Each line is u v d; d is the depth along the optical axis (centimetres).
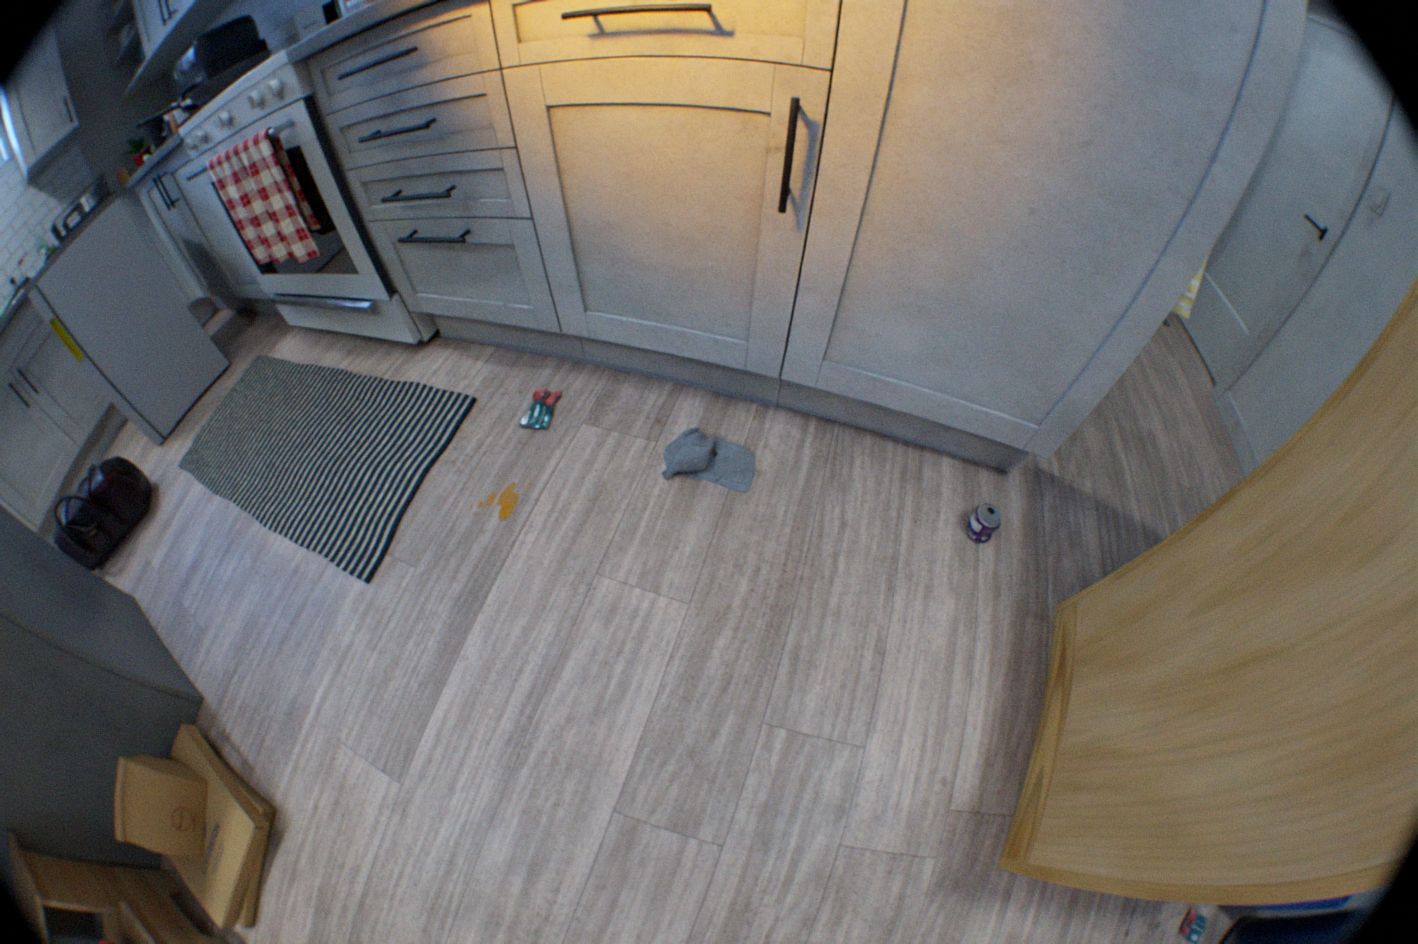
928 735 68.1
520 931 50.1
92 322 60.5
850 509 92.1
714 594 82.8
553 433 102.4
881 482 95.6
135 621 62.5
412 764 64.2
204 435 104.4
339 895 47.9
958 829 58.6
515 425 103.7
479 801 62.0
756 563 86.0
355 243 83.8
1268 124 15.4
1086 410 67.8
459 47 46.9
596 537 88.8
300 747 62.5
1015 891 50.3
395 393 109.2
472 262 87.8
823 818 61.8
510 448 100.2
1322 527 20.5
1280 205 65.5
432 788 62.3
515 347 117.3
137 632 59.2
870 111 44.7
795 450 99.9
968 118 40.9
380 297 98.7
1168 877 22.1
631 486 94.9
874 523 90.4
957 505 92.5
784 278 71.1
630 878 56.7
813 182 55.9
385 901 49.3
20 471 52.7
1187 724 33.2
